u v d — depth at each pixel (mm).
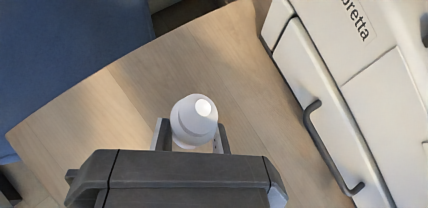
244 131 254
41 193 760
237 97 248
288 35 197
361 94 177
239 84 247
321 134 260
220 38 235
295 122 273
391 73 143
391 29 125
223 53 237
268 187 105
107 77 205
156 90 221
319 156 288
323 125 245
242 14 239
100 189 80
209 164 101
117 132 214
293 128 273
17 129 184
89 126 205
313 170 287
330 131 241
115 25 412
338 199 304
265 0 245
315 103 220
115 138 214
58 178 201
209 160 103
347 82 181
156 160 93
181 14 846
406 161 181
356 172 249
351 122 211
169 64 222
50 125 193
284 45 211
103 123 209
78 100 199
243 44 243
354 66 166
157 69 219
